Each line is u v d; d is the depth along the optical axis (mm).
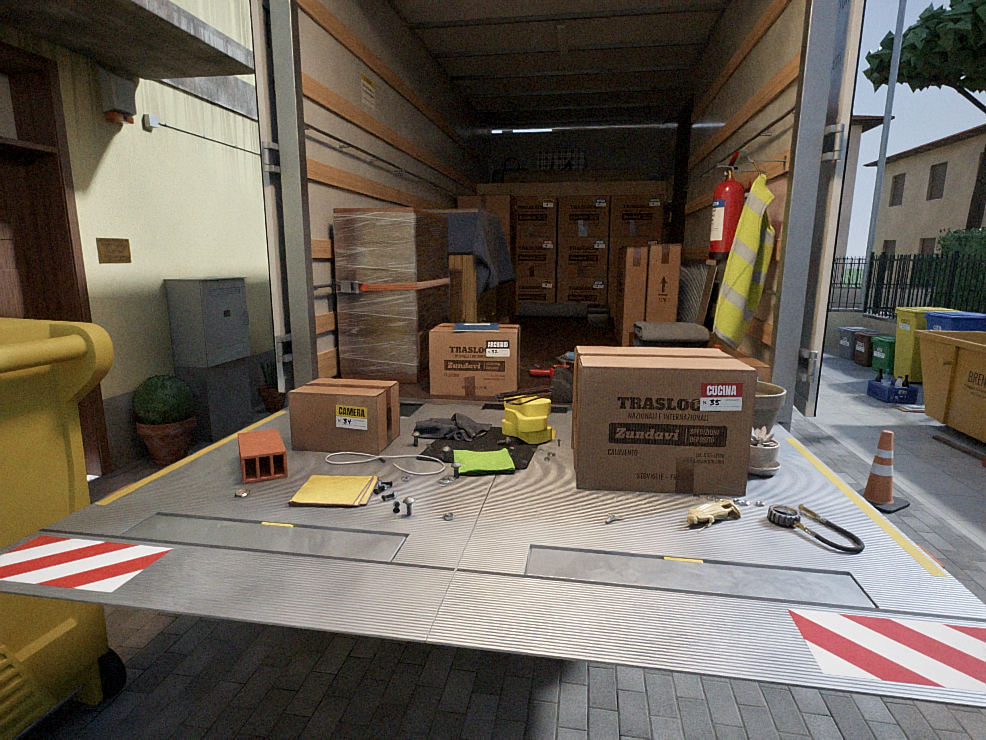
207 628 2335
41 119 3489
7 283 3486
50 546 1264
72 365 1654
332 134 2880
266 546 1271
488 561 1211
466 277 4035
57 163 3529
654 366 1512
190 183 4694
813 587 1123
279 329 2605
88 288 3773
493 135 7318
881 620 1019
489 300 4587
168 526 1363
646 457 1554
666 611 1043
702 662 912
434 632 982
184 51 3551
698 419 1517
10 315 3512
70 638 1757
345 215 2781
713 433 1521
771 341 2324
